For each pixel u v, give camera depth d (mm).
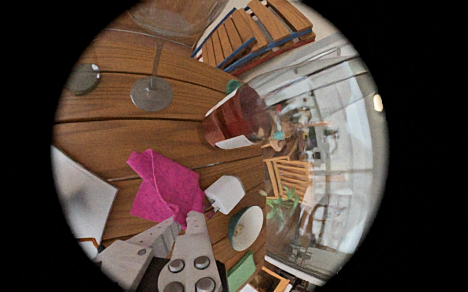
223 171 208
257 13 227
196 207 145
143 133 127
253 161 276
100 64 77
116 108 102
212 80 219
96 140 84
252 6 228
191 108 179
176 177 125
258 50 277
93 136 81
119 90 103
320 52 208
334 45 155
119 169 101
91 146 79
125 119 118
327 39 152
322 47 192
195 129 180
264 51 281
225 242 188
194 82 188
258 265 262
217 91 225
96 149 83
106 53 79
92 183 69
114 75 95
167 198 96
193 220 73
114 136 100
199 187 162
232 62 411
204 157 185
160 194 94
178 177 127
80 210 52
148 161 124
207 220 171
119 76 101
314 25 154
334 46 157
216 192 147
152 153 119
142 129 126
